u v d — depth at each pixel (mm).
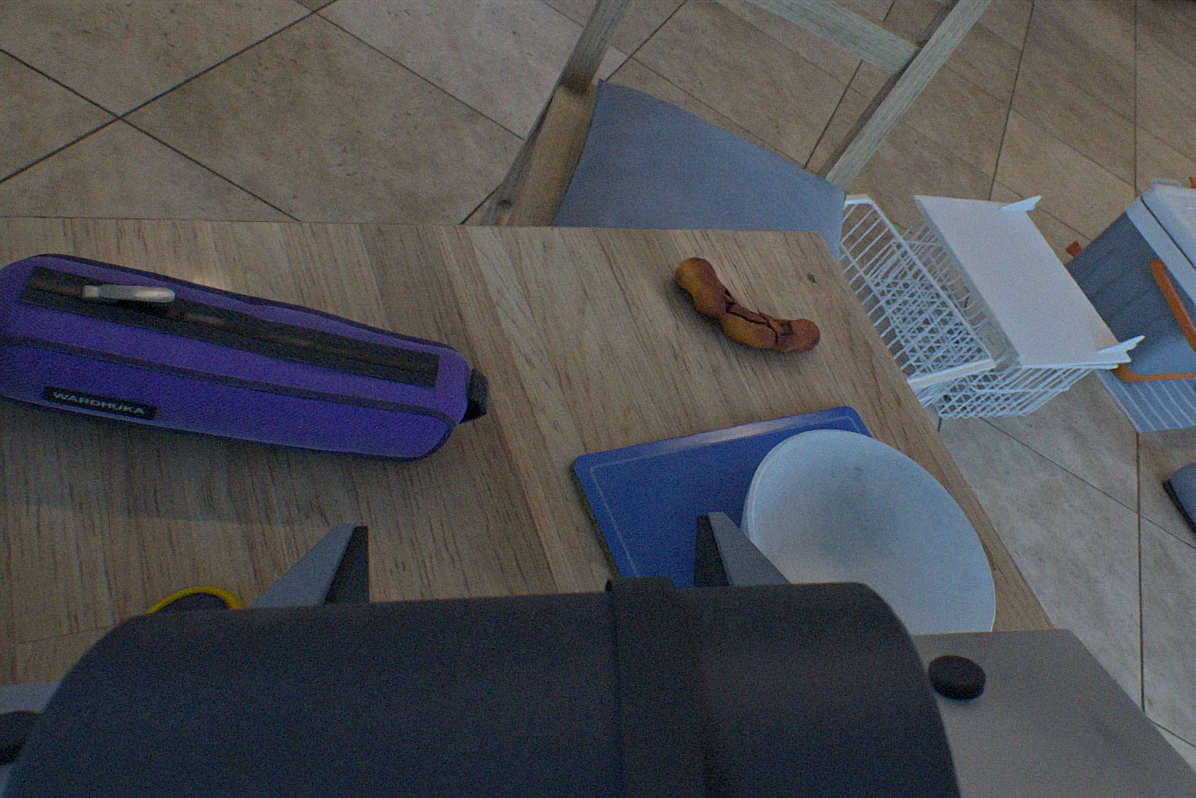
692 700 77
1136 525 2025
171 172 1489
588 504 545
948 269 2315
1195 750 1706
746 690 80
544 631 84
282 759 71
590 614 87
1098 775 99
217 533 452
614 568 528
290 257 564
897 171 2497
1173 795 97
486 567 499
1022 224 2103
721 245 750
